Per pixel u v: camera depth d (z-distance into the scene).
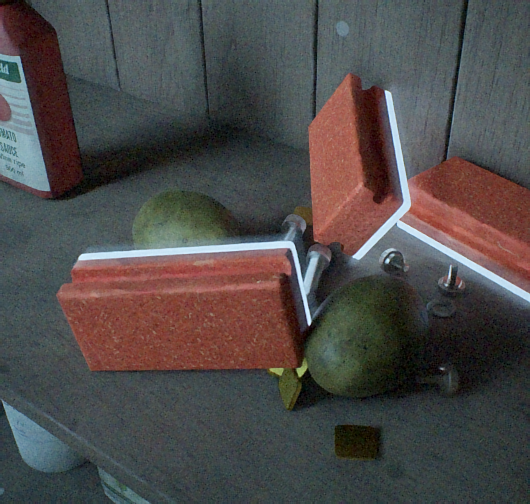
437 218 0.612
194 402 0.487
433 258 0.603
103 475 0.923
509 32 0.569
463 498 0.422
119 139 0.789
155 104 0.856
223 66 0.768
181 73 0.812
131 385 0.501
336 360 0.444
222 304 0.450
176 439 0.463
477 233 0.570
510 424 0.463
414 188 0.608
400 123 0.670
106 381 0.505
